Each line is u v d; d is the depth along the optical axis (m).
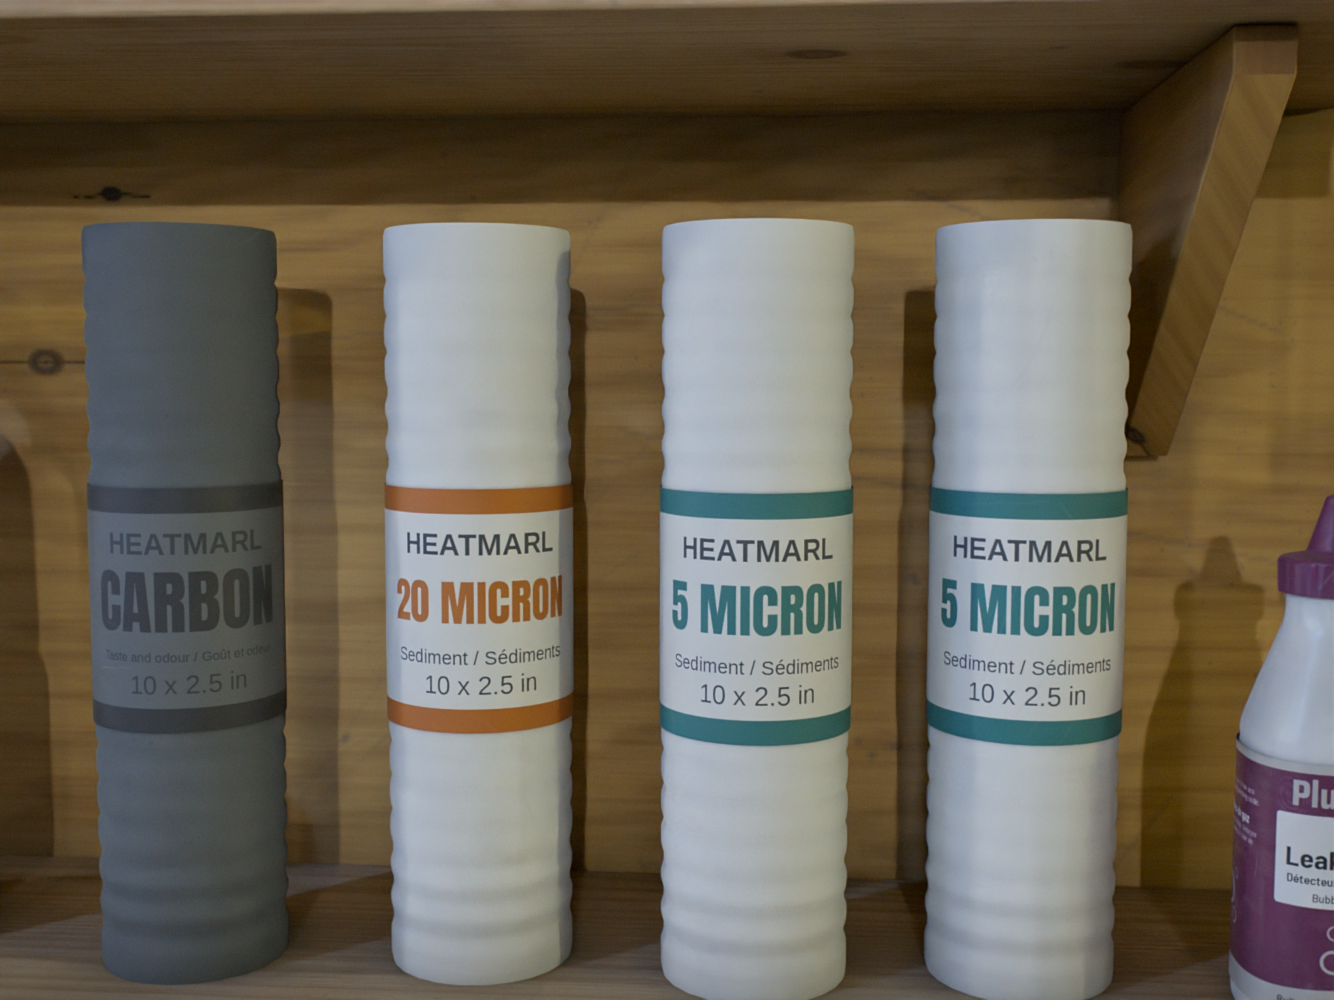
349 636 0.628
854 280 0.600
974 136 0.592
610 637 0.620
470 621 0.498
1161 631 0.602
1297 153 0.583
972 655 0.493
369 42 0.465
